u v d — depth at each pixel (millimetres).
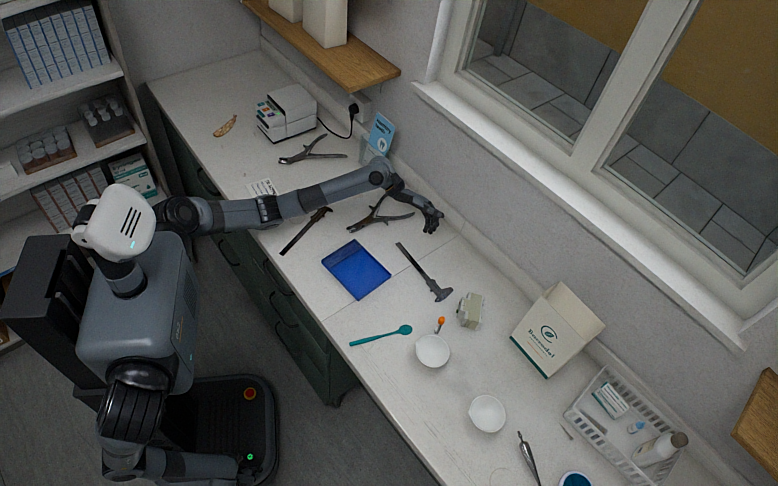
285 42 1827
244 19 1870
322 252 1315
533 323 1091
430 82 1286
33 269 734
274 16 1452
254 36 1959
